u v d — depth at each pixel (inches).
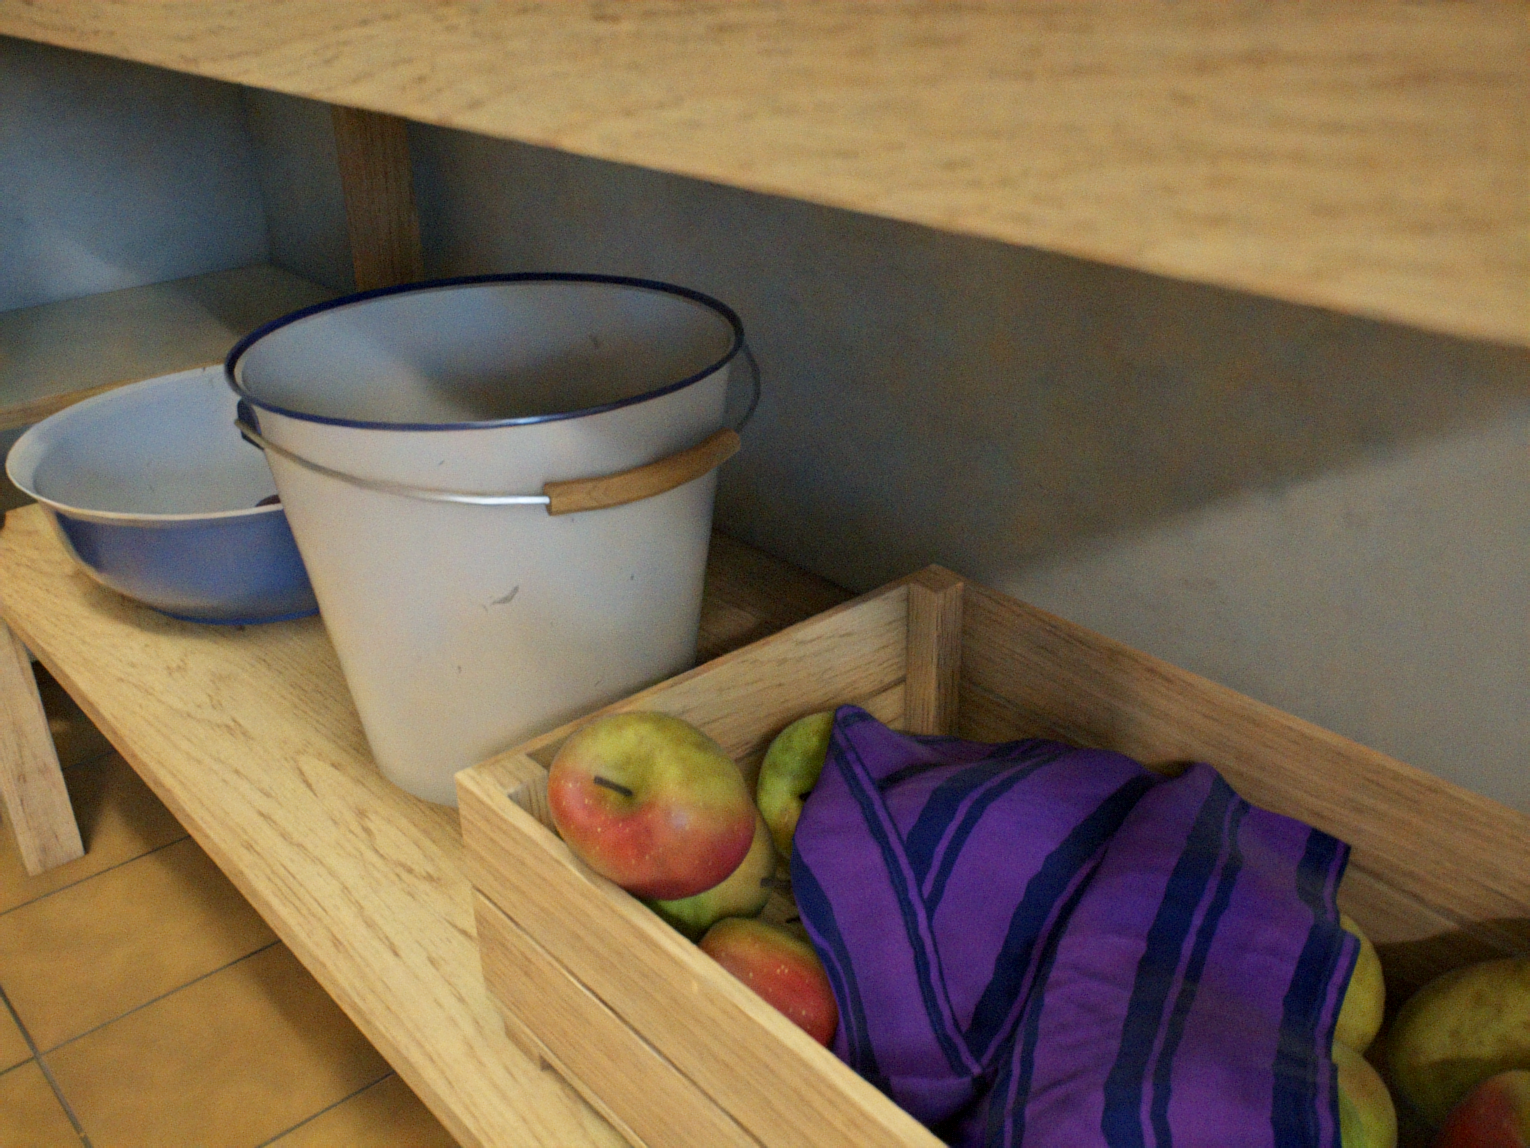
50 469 42.38
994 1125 18.86
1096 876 21.47
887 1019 22.00
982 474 36.67
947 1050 22.05
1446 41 6.36
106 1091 41.94
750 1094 19.51
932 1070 21.90
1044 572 36.08
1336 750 24.27
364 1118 40.80
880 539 40.46
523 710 30.76
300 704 36.78
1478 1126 19.74
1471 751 28.74
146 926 48.56
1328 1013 19.91
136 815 54.39
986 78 8.33
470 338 36.58
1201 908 20.70
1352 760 24.09
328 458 27.89
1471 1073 21.36
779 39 9.52
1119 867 21.33
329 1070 42.48
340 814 32.39
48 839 51.03
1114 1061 18.36
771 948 21.27
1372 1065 23.91
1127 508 33.45
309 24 14.57
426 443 27.01
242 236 66.05
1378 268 6.91
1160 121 7.56
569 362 36.87
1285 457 29.89
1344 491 29.10
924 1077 21.85
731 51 9.91
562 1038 24.00
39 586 43.38
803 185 9.78
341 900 29.66
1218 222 7.48
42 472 41.75
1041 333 33.80
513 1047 25.81
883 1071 21.67
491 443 27.07
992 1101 19.23
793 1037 18.43
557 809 20.90
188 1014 44.73
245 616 40.35
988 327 34.99
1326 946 20.47
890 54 8.83
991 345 35.09
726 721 27.69
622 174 44.42
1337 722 30.91
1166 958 20.35
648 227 44.24
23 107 58.49
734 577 42.81
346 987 27.35
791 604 41.15
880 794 23.02
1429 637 28.67
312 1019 44.40
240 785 33.53
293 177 62.80
